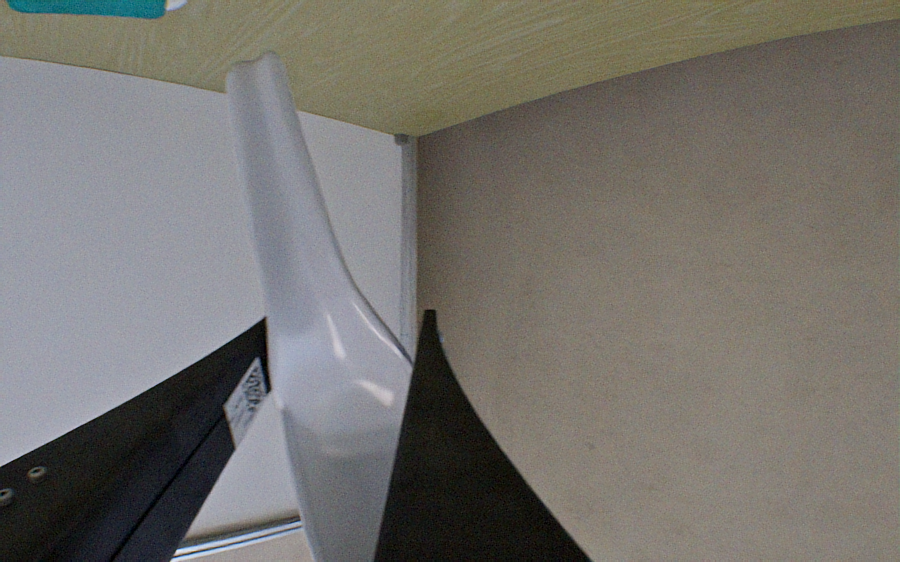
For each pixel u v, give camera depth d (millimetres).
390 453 155
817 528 538
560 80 633
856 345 521
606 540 812
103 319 580
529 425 955
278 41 541
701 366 706
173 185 641
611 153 826
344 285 127
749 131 638
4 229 495
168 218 637
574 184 885
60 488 64
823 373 557
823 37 527
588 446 855
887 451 473
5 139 488
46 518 58
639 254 791
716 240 689
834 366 545
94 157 567
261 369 132
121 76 582
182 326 652
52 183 532
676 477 725
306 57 586
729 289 674
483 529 59
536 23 490
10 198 498
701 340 707
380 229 881
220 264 689
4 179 491
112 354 587
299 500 134
